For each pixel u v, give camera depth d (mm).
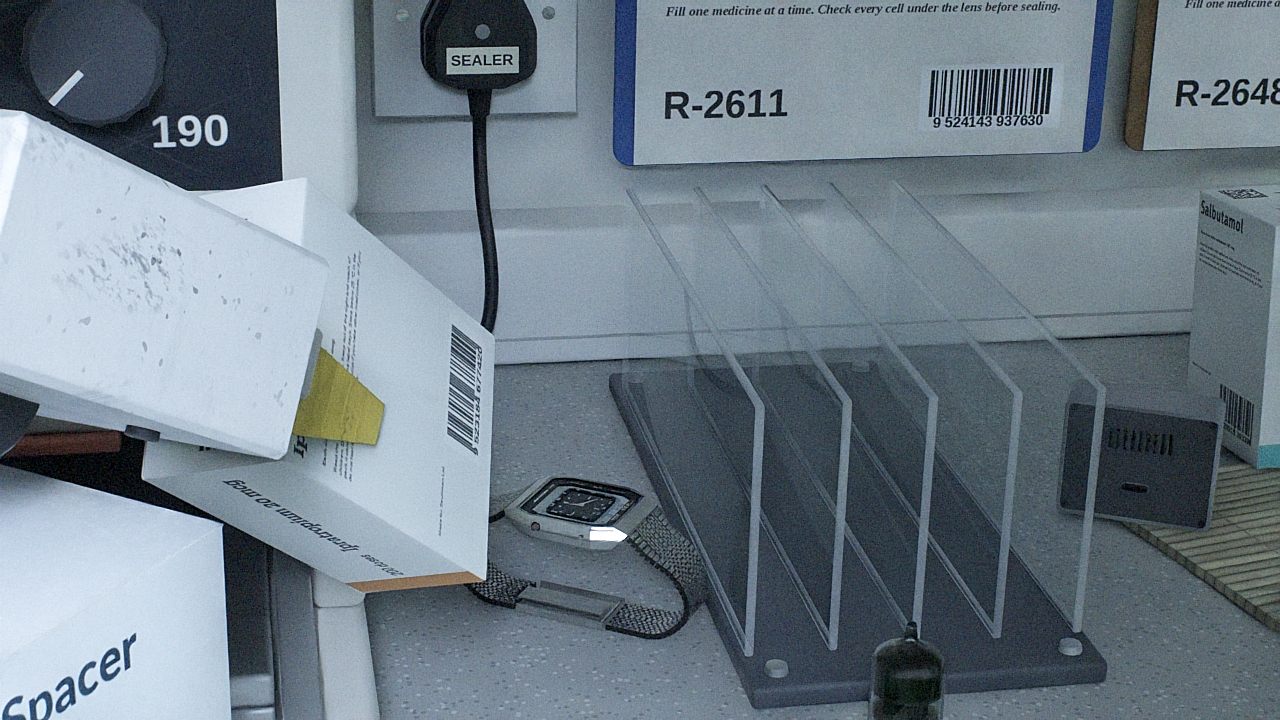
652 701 686
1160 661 720
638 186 980
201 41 550
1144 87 993
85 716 381
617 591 756
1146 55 988
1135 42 985
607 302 948
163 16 546
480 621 733
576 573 768
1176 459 795
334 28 556
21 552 394
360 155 950
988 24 966
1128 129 999
